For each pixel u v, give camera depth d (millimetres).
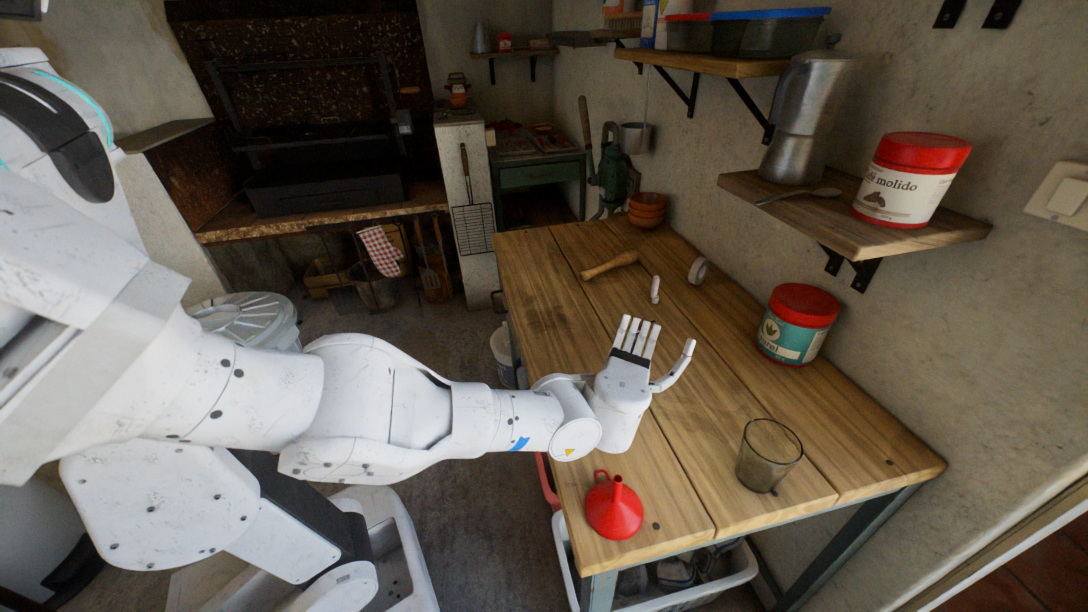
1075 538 1253
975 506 578
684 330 873
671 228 1294
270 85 2098
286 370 340
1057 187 434
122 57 1948
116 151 525
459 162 1876
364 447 340
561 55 2203
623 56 1023
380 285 2272
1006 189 492
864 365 714
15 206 223
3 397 216
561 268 1113
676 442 645
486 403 458
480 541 1317
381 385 385
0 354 250
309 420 337
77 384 227
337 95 2181
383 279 2260
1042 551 1227
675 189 1253
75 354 220
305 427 334
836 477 586
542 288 1033
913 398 639
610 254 1168
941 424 605
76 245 236
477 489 1465
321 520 739
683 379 756
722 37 940
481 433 441
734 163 969
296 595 896
